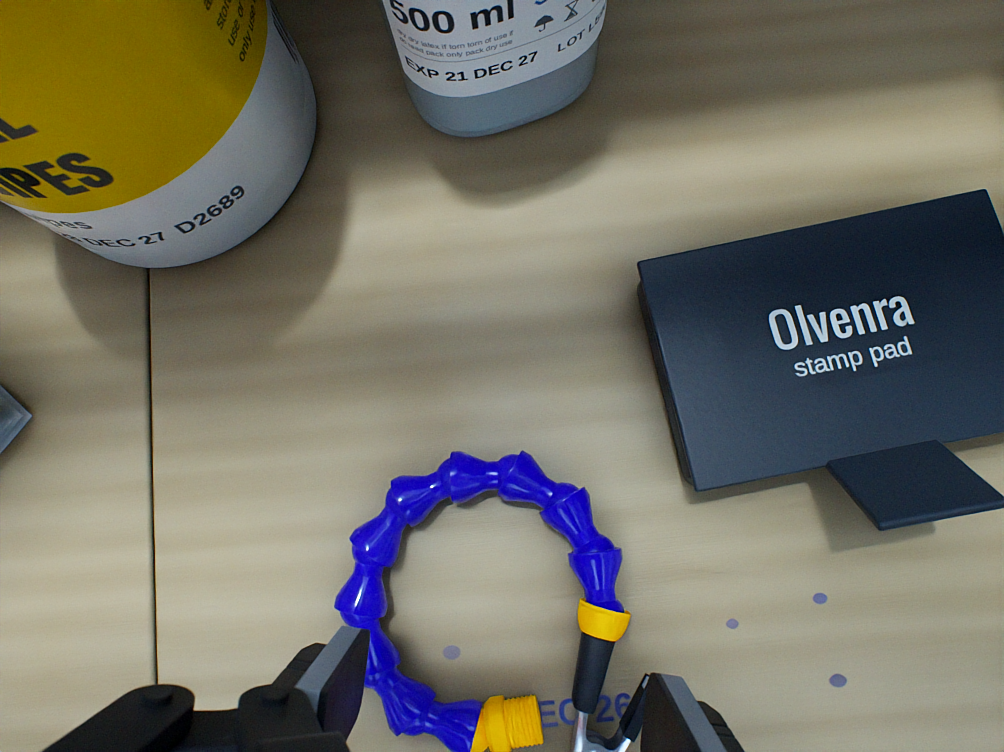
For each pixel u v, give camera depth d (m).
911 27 0.223
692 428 0.186
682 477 0.201
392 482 0.195
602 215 0.219
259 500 0.211
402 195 0.227
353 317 0.220
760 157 0.219
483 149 0.228
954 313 0.186
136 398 0.222
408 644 0.198
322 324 0.221
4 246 0.238
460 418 0.210
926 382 0.183
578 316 0.213
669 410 0.199
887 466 0.175
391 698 0.183
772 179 0.217
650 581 0.196
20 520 0.217
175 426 0.218
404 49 0.189
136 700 0.106
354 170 0.231
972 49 0.219
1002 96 0.215
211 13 0.159
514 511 0.203
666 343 0.192
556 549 0.200
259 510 0.210
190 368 0.222
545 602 0.197
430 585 0.201
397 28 0.181
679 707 0.133
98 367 0.225
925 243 0.190
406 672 0.197
